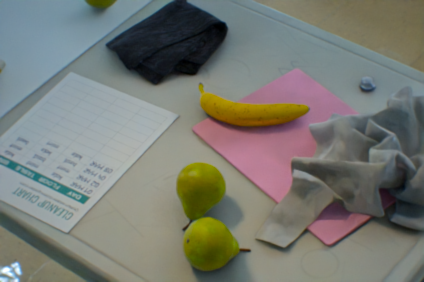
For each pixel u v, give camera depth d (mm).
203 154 1586
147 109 1662
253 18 1815
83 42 1792
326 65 1716
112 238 1478
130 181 1555
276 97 1660
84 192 1542
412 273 1403
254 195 1521
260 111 1592
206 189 1458
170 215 1503
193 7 1784
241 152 1578
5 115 1676
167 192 1535
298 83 1681
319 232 1458
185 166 1486
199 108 1659
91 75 1733
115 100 1682
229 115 1599
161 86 1702
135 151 1597
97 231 1489
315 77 1696
